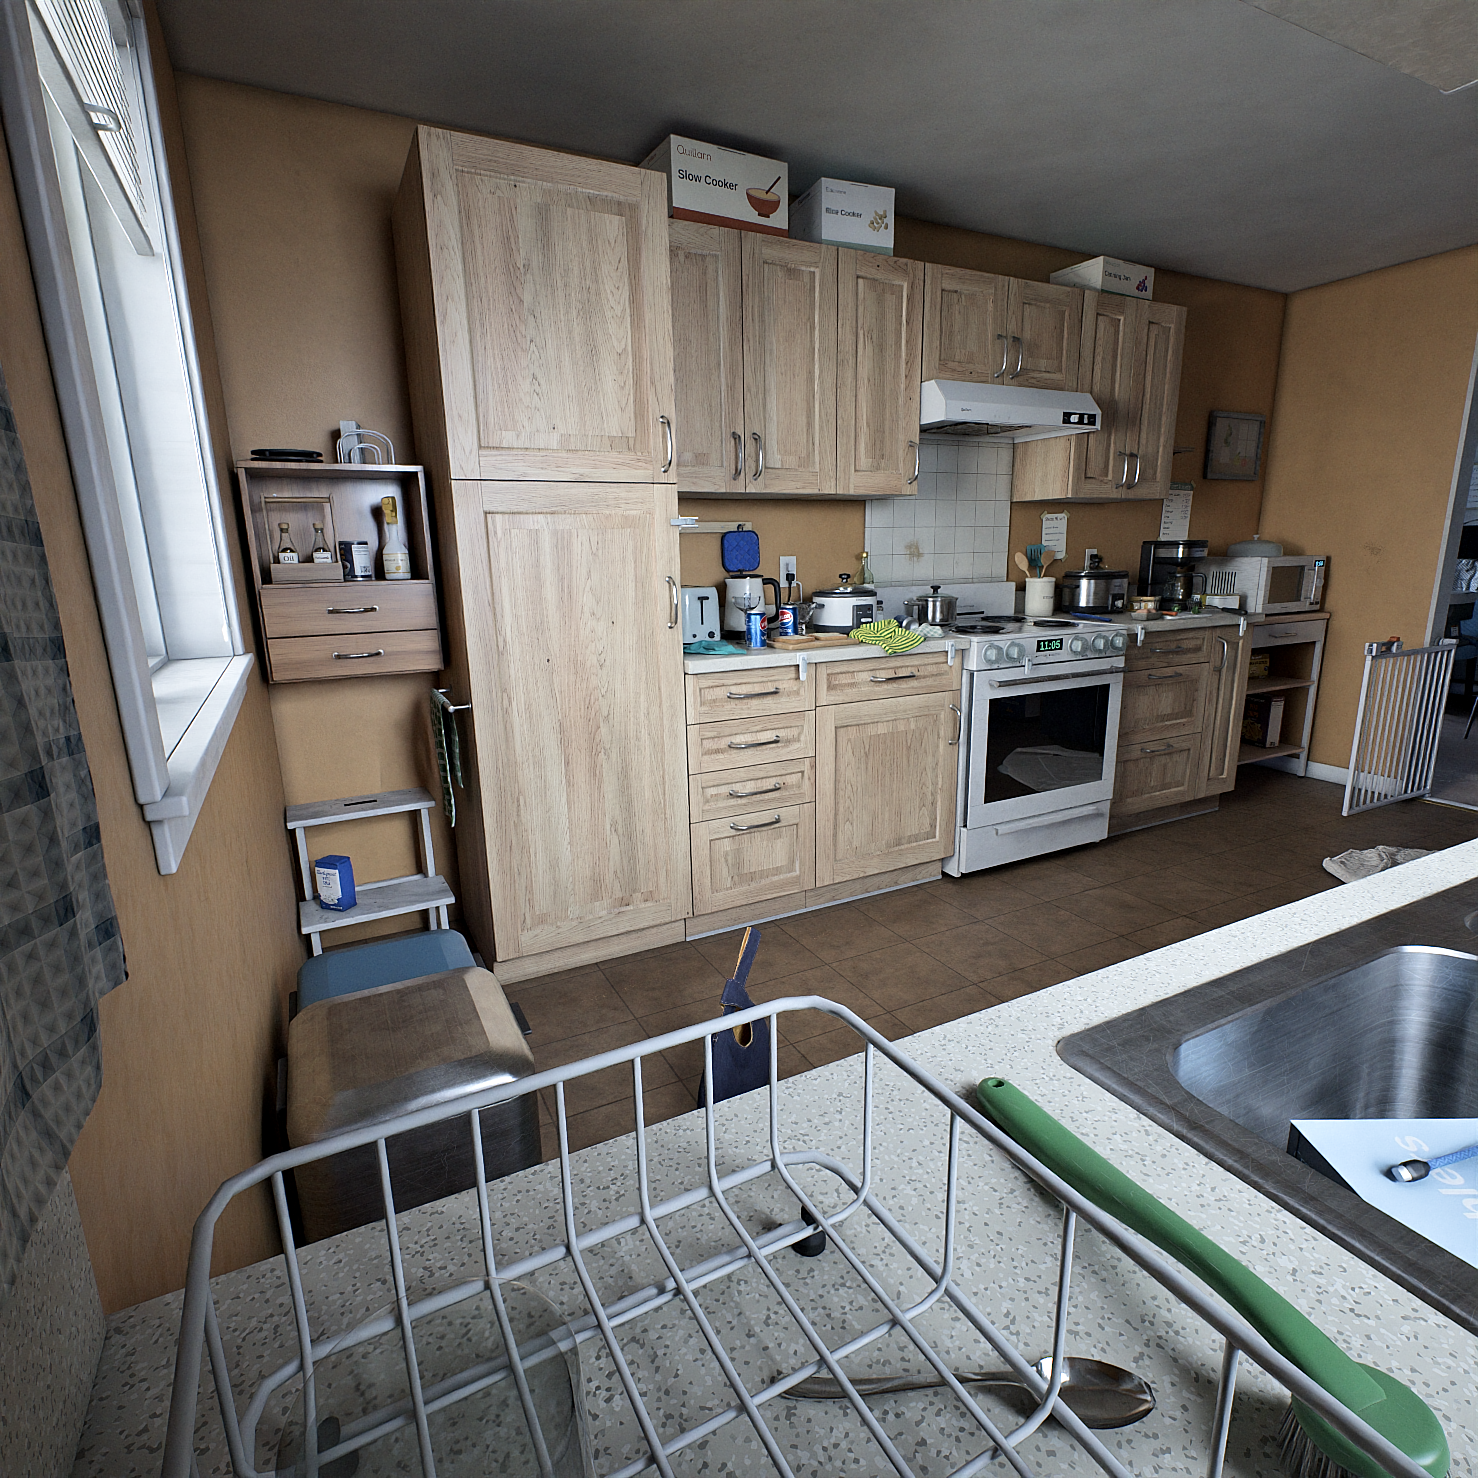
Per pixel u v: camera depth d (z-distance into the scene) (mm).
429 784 2739
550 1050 2112
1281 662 4452
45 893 195
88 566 582
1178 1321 348
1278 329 4226
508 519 2121
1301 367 4188
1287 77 2223
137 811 626
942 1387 313
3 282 479
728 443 2633
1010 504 3642
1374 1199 494
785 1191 421
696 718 2472
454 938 1593
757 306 2587
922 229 3174
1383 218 3225
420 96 2241
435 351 2000
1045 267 3476
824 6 1896
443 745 2300
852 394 2802
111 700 594
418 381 2295
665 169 2436
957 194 2933
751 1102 489
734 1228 371
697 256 2479
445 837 2797
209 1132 727
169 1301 365
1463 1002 646
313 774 2572
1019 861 3304
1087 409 3138
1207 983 604
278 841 2037
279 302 2297
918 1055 531
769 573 3163
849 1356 335
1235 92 2293
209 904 893
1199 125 2473
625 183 2085
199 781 726
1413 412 3797
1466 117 2454
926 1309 335
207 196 2181
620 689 2346
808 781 2705
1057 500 3592
